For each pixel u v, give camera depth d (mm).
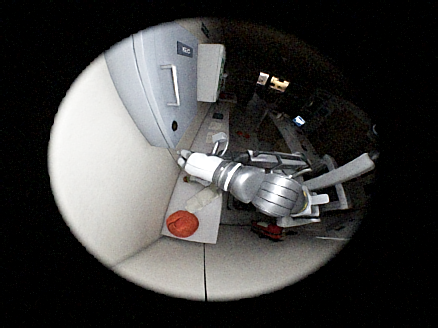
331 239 197
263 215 1263
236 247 416
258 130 2405
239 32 440
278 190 89
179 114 267
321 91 1891
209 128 1083
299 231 574
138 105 148
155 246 286
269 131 1991
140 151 254
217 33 374
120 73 76
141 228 253
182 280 105
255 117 3397
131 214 215
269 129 1938
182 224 353
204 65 400
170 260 207
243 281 110
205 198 582
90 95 61
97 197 111
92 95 65
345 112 1082
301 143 1162
